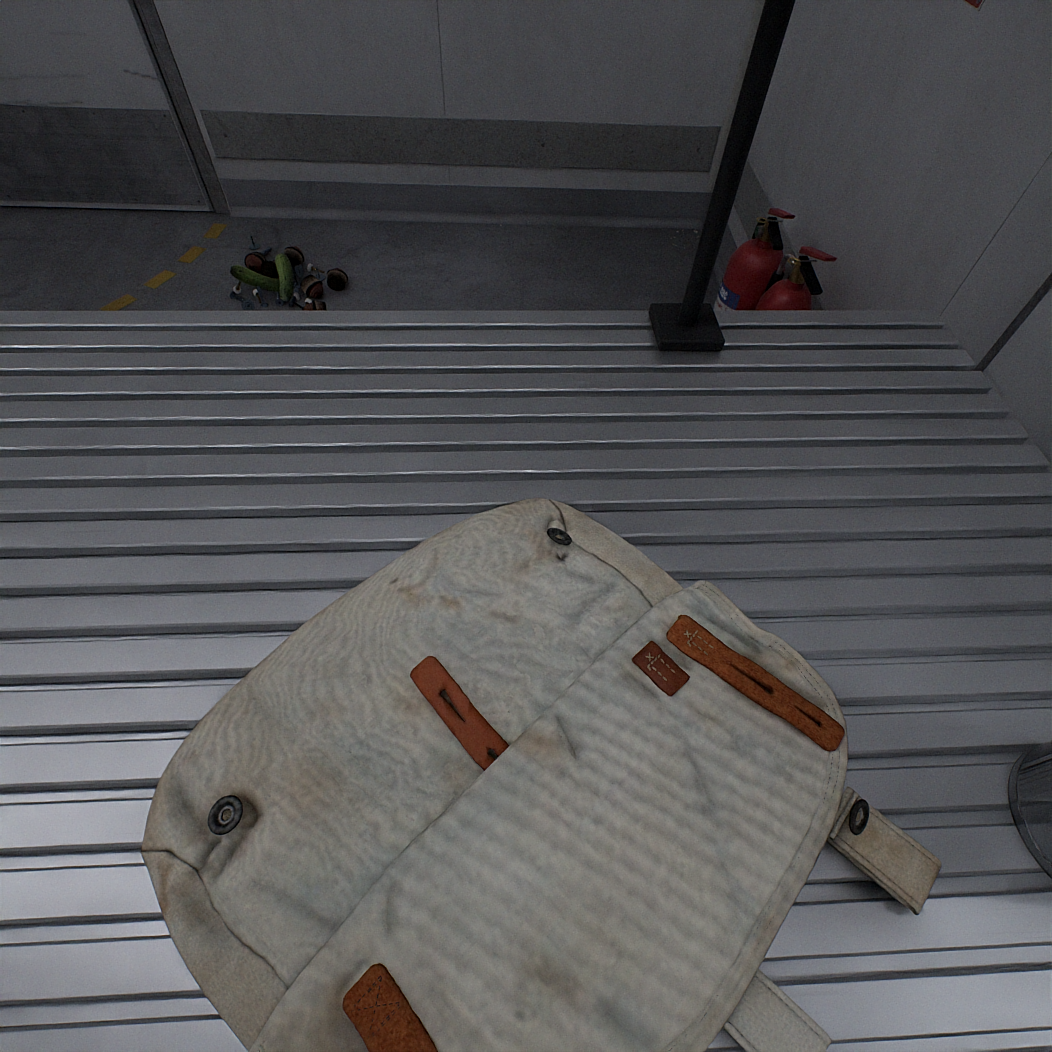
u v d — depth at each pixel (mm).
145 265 1980
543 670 346
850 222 1289
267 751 317
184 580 396
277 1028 249
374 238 2122
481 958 260
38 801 327
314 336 550
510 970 258
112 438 469
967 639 388
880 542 432
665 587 391
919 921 296
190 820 306
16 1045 259
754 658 359
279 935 269
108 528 419
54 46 1786
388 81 1870
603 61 1832
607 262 2076
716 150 2037
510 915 268
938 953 299
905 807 327
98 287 1901
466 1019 248
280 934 270
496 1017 248
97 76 1847
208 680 369
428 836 285
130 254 2016
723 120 1964
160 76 1848
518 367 535
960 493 462
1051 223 809
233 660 365
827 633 388
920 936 292
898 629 391
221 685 355
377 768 311
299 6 1721
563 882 273
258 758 315
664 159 2053
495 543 402
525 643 354
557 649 351
